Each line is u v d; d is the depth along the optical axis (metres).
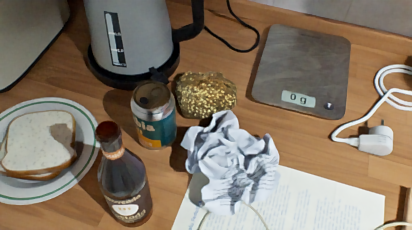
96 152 0.589
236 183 0.579
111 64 0.659
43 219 0.543
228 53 0.757
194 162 0.603
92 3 0.579
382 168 0.609
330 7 0.749
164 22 0.643
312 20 0.770
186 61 0.740
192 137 0.605
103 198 0.564
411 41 0.736
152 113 0.528
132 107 0.541
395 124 0.662
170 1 0.851
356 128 0.655
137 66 0.658
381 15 0.728
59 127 0.597
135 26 0.599
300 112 0.672
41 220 0.542
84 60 0.734
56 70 0.716
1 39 0.616
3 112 0.629
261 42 0.779
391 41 0.750
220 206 0.542
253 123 0.655
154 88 0.548
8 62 0.646
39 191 0.550
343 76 0.703
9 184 0.558
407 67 0.741
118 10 0.573
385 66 0.747
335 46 0.751
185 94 0.650
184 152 0.616
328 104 0.658
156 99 0.538
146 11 0.591
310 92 0.677
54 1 0.719
